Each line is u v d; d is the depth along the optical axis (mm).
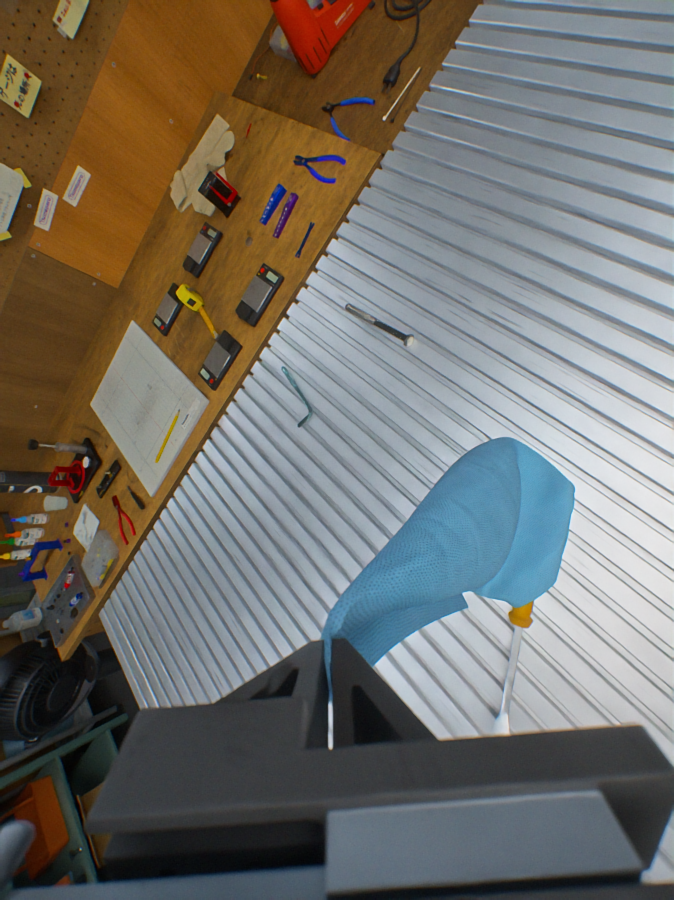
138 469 943
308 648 106
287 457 645
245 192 861
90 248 996
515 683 433
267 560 636
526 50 500
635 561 390
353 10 779
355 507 559
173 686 716
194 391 865
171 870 60
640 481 404
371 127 750
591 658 410
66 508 1121
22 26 707
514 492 339
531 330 462
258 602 633
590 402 424
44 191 868
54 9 719
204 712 66
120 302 1085
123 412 1003
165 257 995
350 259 608
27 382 1101
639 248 415
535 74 491
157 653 750
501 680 451
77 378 1167
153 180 992
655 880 359
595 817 50
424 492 509
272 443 657
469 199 523
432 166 552
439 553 183
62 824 1689
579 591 411
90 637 2368
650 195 415
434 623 485
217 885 51
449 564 187
